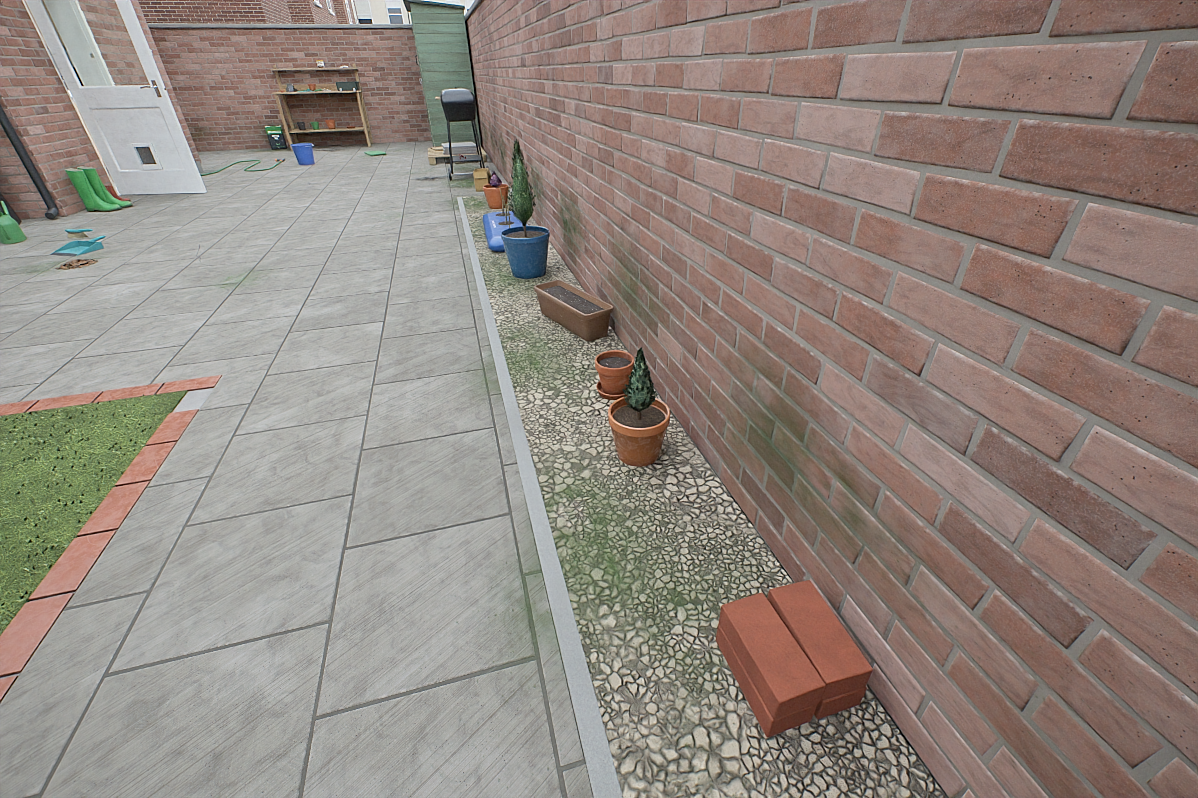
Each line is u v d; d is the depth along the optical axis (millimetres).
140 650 1182
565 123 2845
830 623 1070
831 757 977
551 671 1126
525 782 951
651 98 1675
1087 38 554
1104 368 586
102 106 5307
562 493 1598
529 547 1418
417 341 2519
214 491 1631
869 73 831
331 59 8850
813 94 961
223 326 2701
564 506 1550
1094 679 652
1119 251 555
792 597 1124
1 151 4566
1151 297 537
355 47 8858
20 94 4594
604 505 1551
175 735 1027
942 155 734
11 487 1659
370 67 9051
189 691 1101
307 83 8924
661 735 1014
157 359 2399
